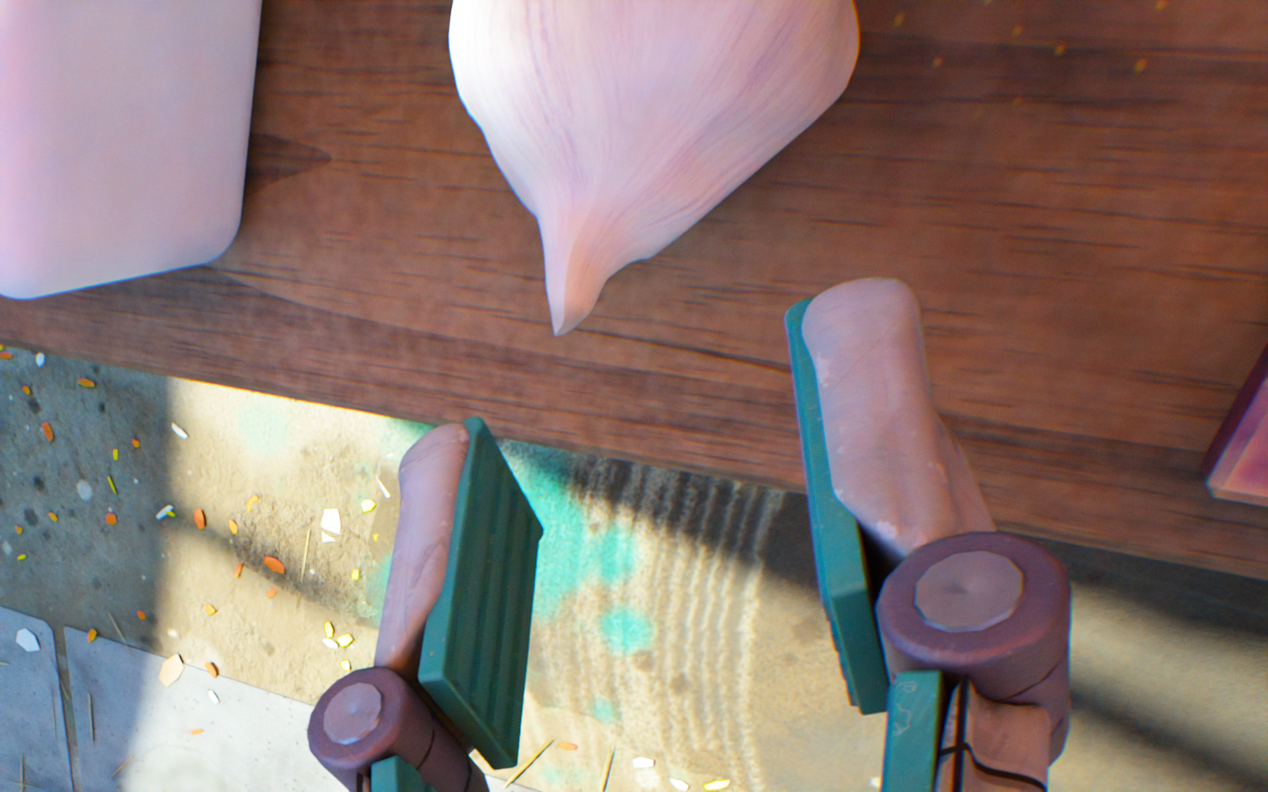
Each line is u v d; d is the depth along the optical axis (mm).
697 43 156
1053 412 199
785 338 216
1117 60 172
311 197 253
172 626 1399
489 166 229
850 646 106
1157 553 202
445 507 135
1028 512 209
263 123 250
